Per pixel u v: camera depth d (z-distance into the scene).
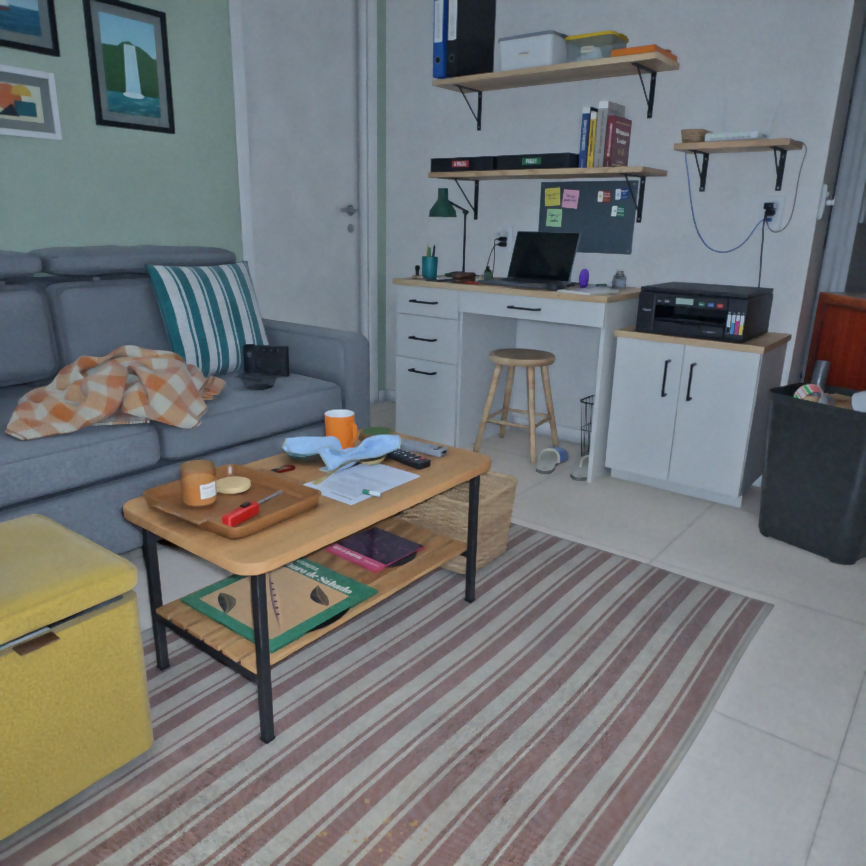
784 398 2.224
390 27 3.502
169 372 2.025
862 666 1.686
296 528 1.379
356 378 2.598
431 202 3.582
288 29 3.135
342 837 1.179
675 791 1.300
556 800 1.264
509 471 2.959
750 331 2.485
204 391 2.220
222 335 2.520
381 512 1.476
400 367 3.315
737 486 2.544
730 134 2.504
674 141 2.797
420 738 1.409
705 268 2.830
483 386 3.299
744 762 1.375
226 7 2.822
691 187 2.795
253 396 2.295
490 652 1.696
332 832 1.188
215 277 2.546
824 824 1.235
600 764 1.351
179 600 1.584
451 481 1.664
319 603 1.571
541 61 2.839
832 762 1.380
